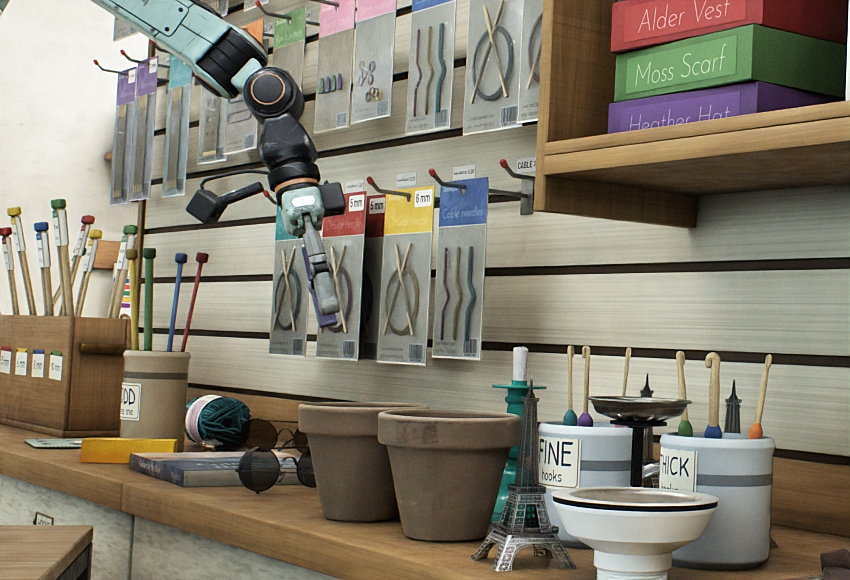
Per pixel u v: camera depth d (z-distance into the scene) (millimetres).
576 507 927
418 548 1083
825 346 1283
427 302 1658
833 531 1258
